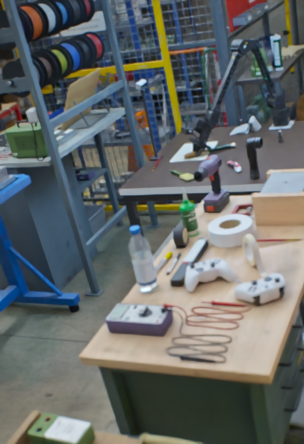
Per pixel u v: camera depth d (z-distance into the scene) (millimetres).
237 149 3277
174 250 2076
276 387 1610
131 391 1729
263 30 4596
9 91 3093
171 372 1522
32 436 1365
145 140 4416
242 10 3959
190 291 1798
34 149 3257
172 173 3120
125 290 3620
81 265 3961
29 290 3805
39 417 1444
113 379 1663
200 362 1498
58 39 4221
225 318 1645
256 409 1528
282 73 3871
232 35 3868
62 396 2830
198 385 1618
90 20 3655
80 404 2755
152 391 1697
